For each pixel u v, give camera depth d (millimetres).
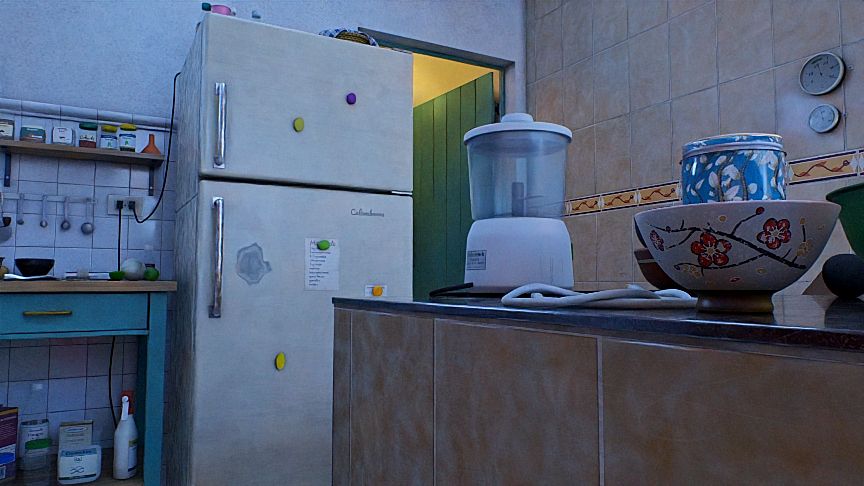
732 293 370
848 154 1735
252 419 1625
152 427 1690
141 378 2071
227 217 1626
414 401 559
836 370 243
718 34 2118
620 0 2529
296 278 1708
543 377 401
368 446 648
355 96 1815
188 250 1758
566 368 381
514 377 428
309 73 1764
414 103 4169
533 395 409
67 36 2099
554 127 709
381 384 625
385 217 1855
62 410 2019
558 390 387
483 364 463
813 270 1809
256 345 1642
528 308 428
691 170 516
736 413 280
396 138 1890
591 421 361
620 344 343
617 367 345
